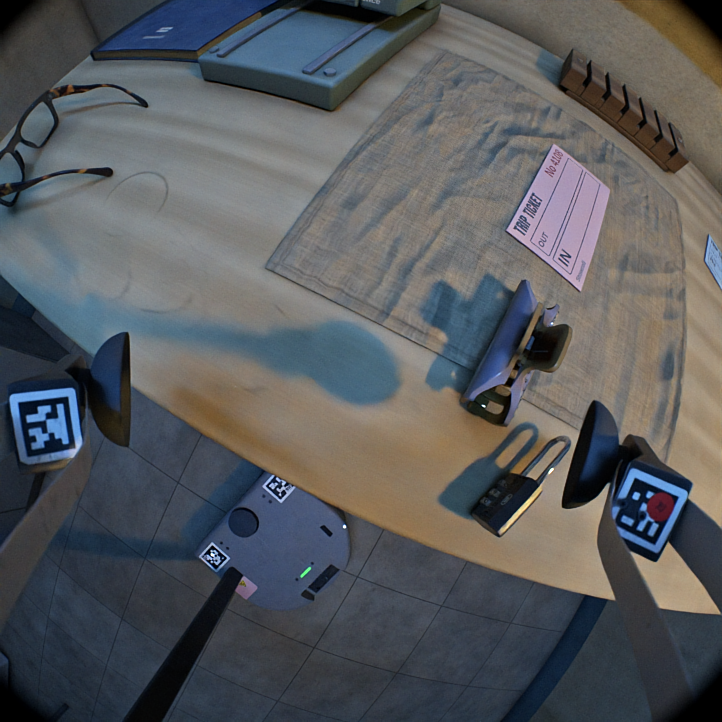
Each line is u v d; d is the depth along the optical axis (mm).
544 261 214
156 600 749
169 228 196
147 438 856
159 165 207
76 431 64
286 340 188
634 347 211
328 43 215
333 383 186
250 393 181
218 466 864
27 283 178
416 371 192
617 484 85
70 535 752
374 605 818
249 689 708
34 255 183
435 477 180
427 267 205
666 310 225
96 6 390
